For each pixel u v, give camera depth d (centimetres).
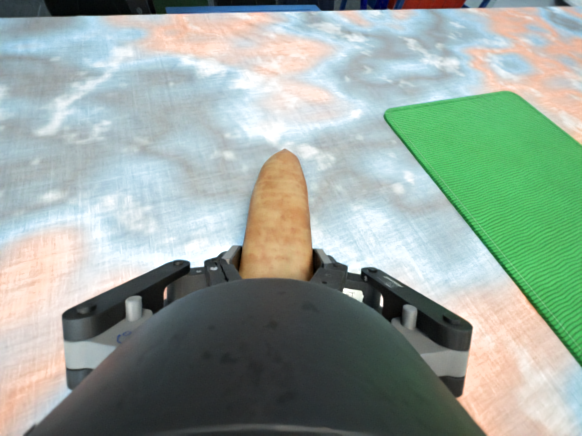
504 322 18.6
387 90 33.4
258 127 26.3
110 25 33.1
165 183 21.2
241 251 17.0
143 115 25.1
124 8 95.8
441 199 24.3
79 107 24.5
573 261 21.9
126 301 8.1
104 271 16.9
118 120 24.3
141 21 34.6
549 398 16.3
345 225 21.3
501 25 52.7
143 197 20.2
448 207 23.9
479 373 16.5
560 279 20.8
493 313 18.9
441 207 23.8
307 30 39.7
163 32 33.8
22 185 19.4
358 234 21.0
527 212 24.4
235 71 31.2
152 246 18.2
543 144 30.8
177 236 18.8
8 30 29.6
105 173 20.9
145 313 8.7
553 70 44.0
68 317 7.0
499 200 24.7
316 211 21.7
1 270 16.1
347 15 44.9
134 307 8.2
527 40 50.1
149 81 28.0
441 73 37.9
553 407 16.0
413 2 117.6
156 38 32.8
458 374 7.5
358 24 43.5
